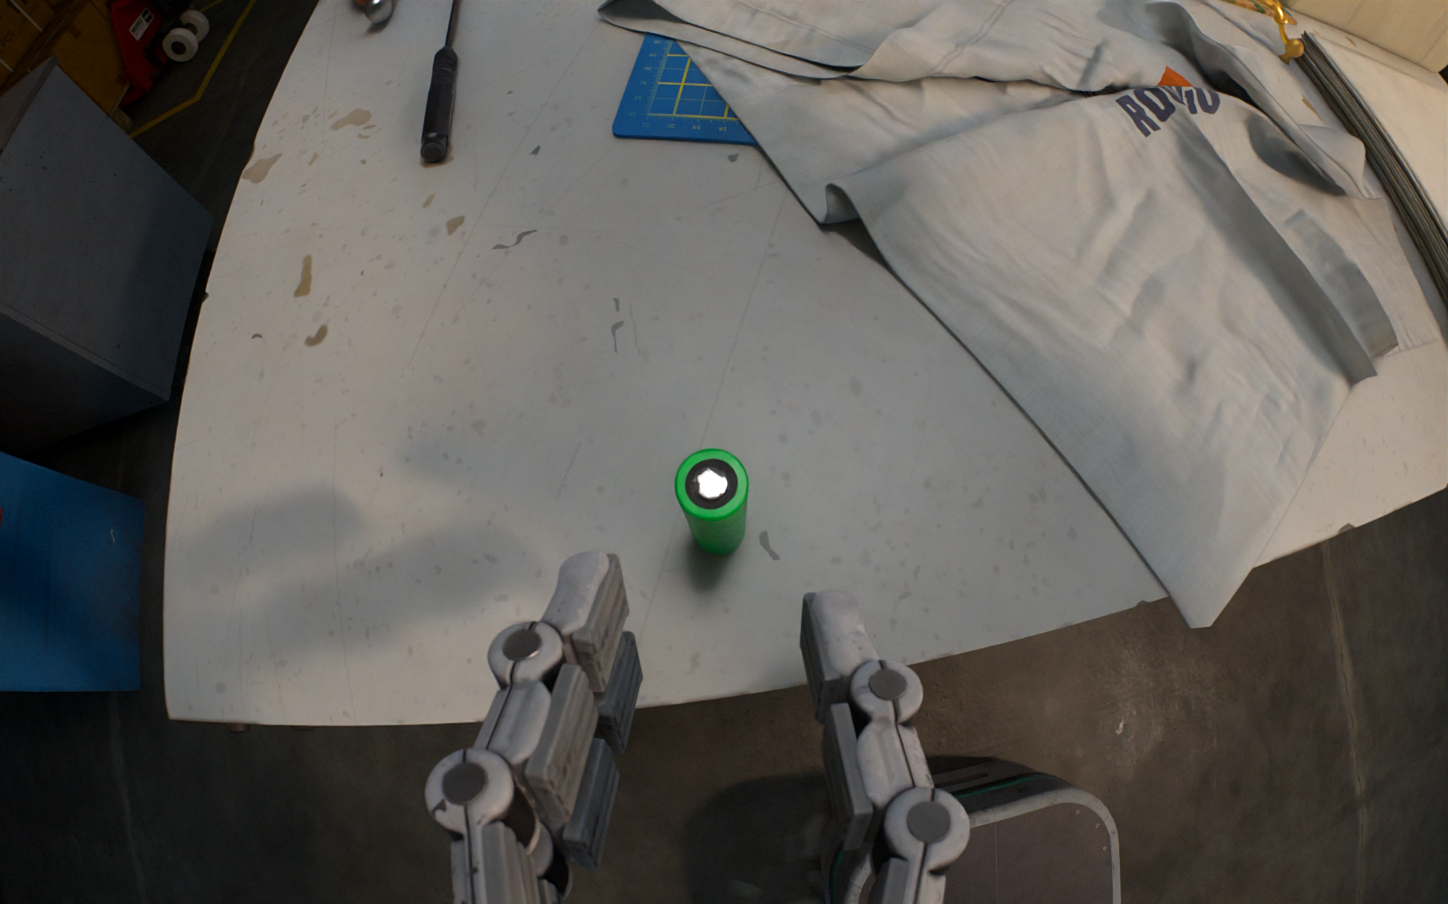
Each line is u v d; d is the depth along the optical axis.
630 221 0.241
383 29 0.299
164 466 1.125
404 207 0.250
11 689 0.617
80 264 0.774
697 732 0.966
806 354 0.222
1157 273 0.230
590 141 0.256
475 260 0.238
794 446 0.212
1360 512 0.197
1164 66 0.252
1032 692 0.965
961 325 0.223
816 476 0.209
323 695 0.189
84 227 0.772
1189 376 0.215
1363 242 0.242
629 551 0.203
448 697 0.189
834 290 0.230
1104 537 0.200
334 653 0.194
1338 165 0.219
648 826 0.921
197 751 0.938
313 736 0.958
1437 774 0.806
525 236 0.241
